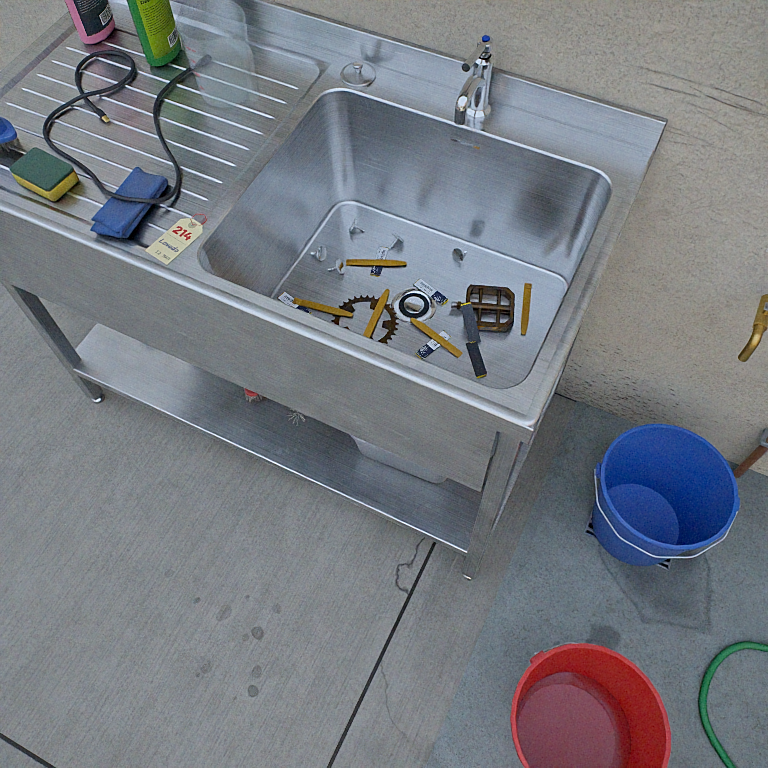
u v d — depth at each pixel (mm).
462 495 1728
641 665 1722
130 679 1727
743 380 1696
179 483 1969
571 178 1319
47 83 1422
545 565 1842
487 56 1250
